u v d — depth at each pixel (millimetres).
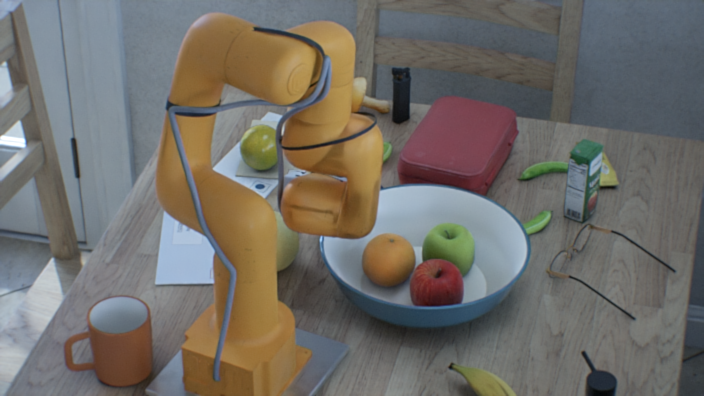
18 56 2611
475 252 2329
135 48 3267
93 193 3517
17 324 2695
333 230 2076
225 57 1922
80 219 3574
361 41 2982
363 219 2062
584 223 2422
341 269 2274
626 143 2600
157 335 2209
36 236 3645
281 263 2298
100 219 3538
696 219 2430
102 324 2141
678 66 2993
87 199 3531
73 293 2284
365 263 2254
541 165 2527
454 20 3052
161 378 2120
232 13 3163
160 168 2015
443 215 2359
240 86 1929
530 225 2397
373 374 2144
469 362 2164
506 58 2926
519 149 2585
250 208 1961
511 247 2281
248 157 2491
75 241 2848
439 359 2169
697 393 3229
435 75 3132
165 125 1999
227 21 1945
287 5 3122
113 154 3413
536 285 2300
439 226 2288
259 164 2494
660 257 2353
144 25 3230
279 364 2067
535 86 2935
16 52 2607
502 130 2498
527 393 2114
